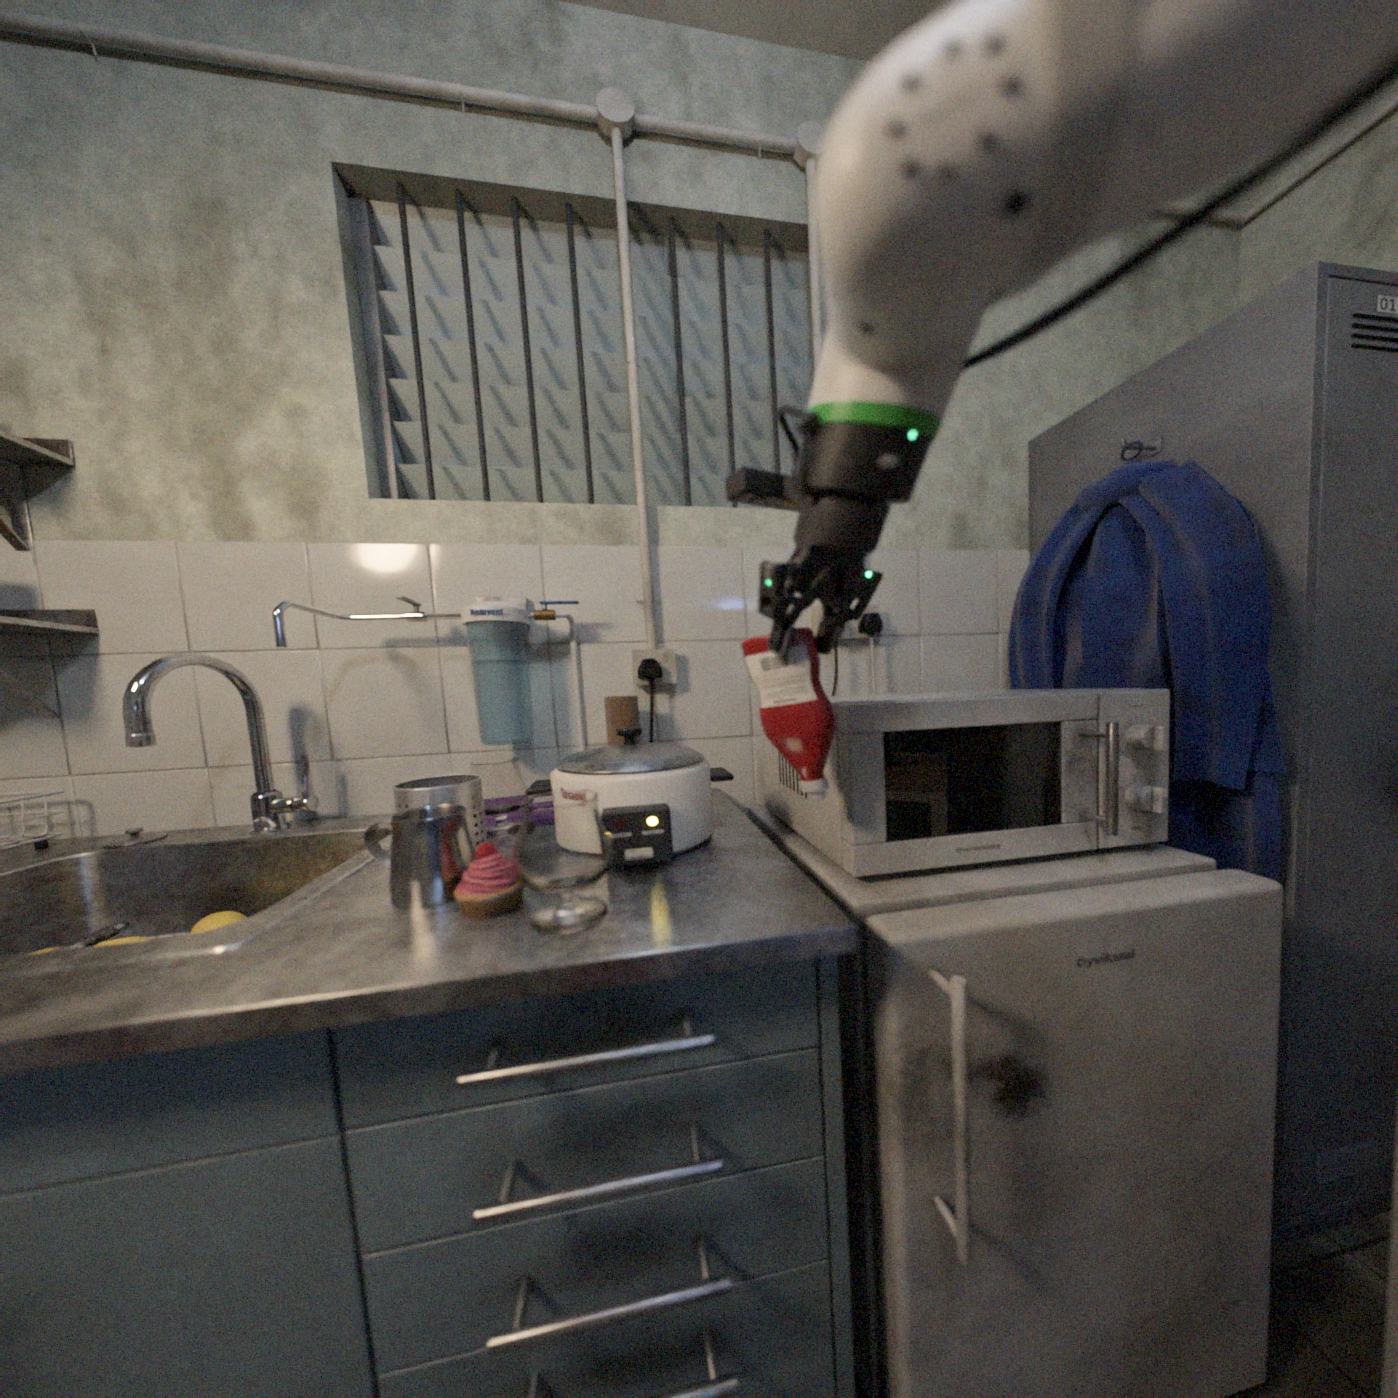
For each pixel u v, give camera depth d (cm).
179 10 75.7
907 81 17.3
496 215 90.5
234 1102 36.4
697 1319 44.5
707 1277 40.7
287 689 84.2
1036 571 94.1
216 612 81.5
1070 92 16.5
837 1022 44.9
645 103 88.3
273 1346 38.1
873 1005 48.3
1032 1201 49.4
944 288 22.0
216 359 79.6
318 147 80.1
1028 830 58.6
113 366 77.3
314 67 77.1
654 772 56.7
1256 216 109.4
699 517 95.1
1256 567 62.2
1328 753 67.8
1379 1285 68.8
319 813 86.4
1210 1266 54.5
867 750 54.1
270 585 82.6
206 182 77.8
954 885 54.5
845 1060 56.3
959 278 21.6
